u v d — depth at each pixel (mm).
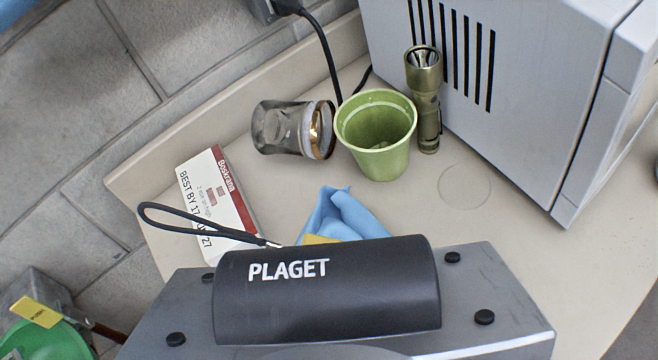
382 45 519
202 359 104
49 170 474
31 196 477
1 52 347
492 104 392
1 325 485
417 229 460
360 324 106
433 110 447
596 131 276
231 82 566
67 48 397
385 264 112
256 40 547
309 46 575
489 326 101
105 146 512
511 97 357
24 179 456
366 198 500
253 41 545
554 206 390
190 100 546
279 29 555
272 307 109
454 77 423
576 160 319
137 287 718
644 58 194
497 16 305
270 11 469
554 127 324
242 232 231
